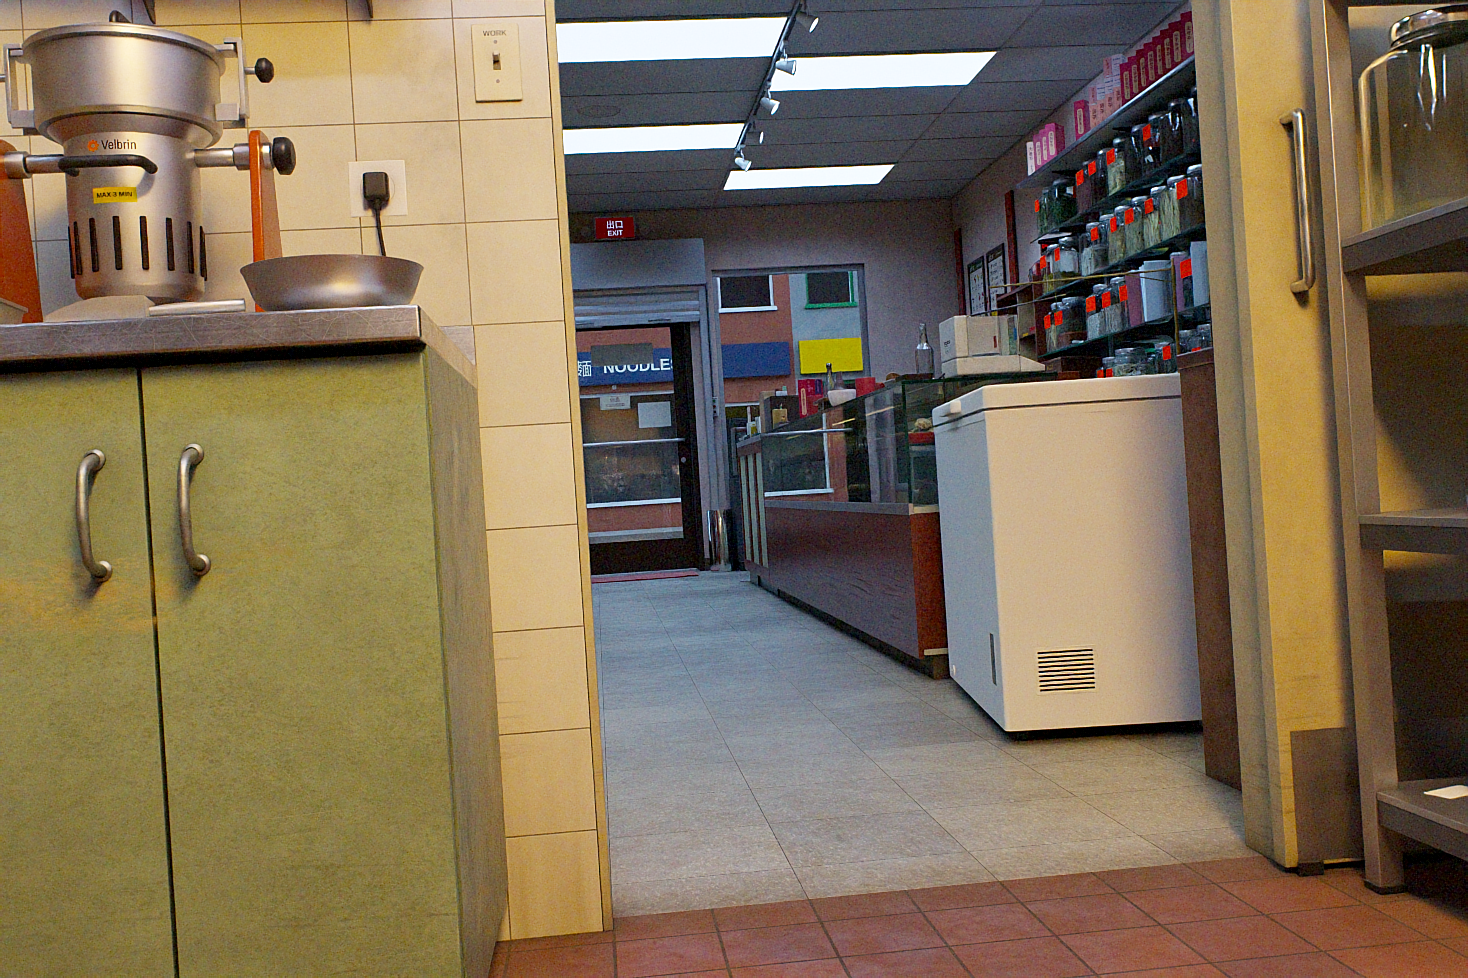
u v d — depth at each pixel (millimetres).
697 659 5104
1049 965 1738
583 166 9074
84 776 1313
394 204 1964
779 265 10733
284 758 1333
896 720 3559
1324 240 2059
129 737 1318
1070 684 3360
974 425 3312
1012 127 8764
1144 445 3132
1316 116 2059
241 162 1675
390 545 1345
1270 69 2052
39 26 1916
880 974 1744
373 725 1342
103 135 1597
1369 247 1865
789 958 1824
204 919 1323
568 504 1987
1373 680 1932
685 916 2033
